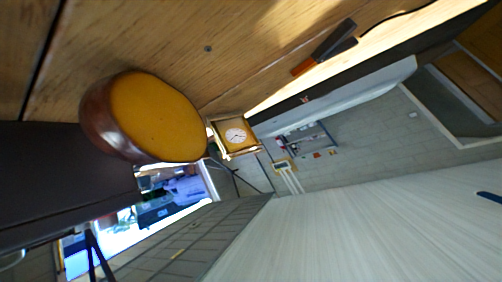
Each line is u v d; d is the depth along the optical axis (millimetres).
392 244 1206
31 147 140
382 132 2553
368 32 175
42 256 1375
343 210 1960
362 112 2683
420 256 1037
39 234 118
